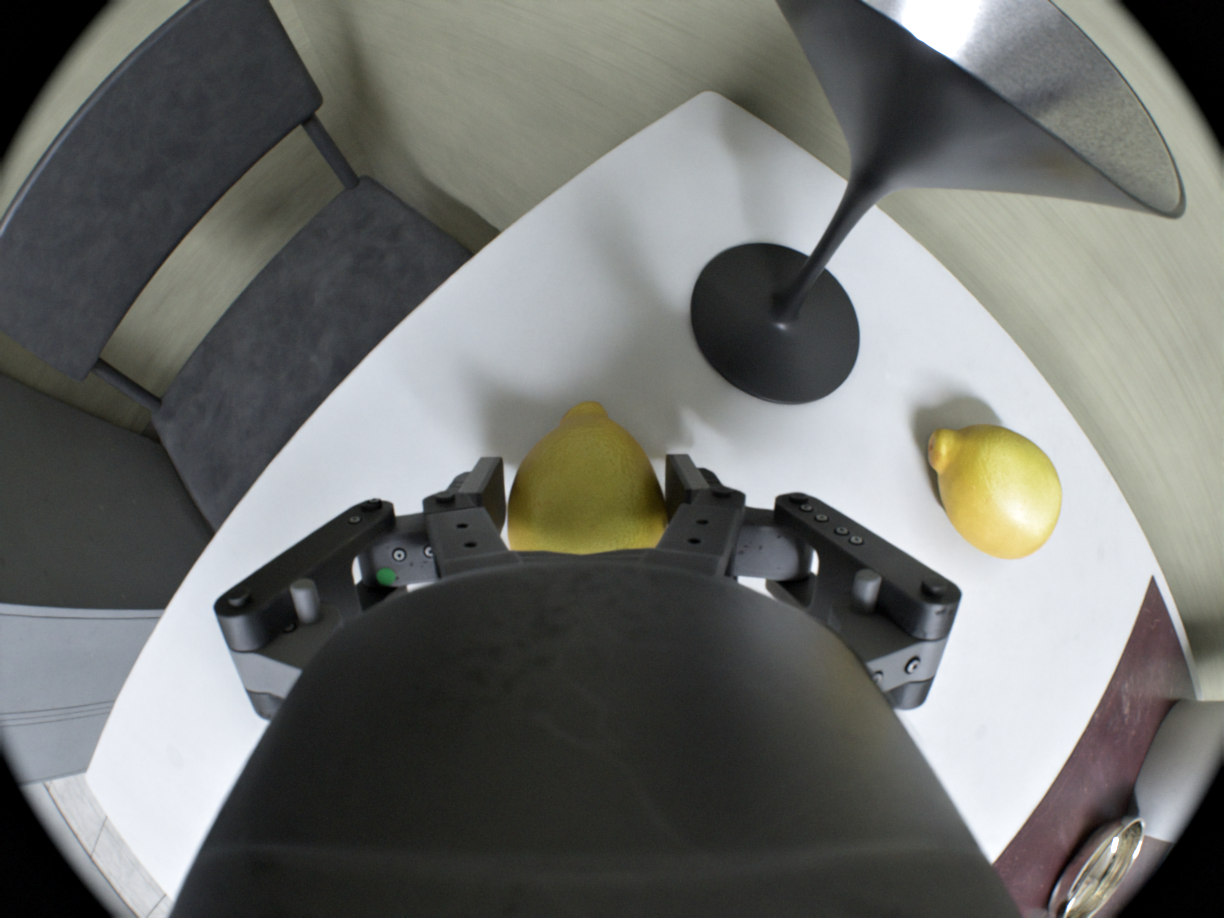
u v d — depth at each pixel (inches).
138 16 10.35
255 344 20.05
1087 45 2.31
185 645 7.17
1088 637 7.55
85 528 19.84
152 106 9.95
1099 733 6.99
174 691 6.94
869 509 8.03
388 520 4.73
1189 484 6.53
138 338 28.48
